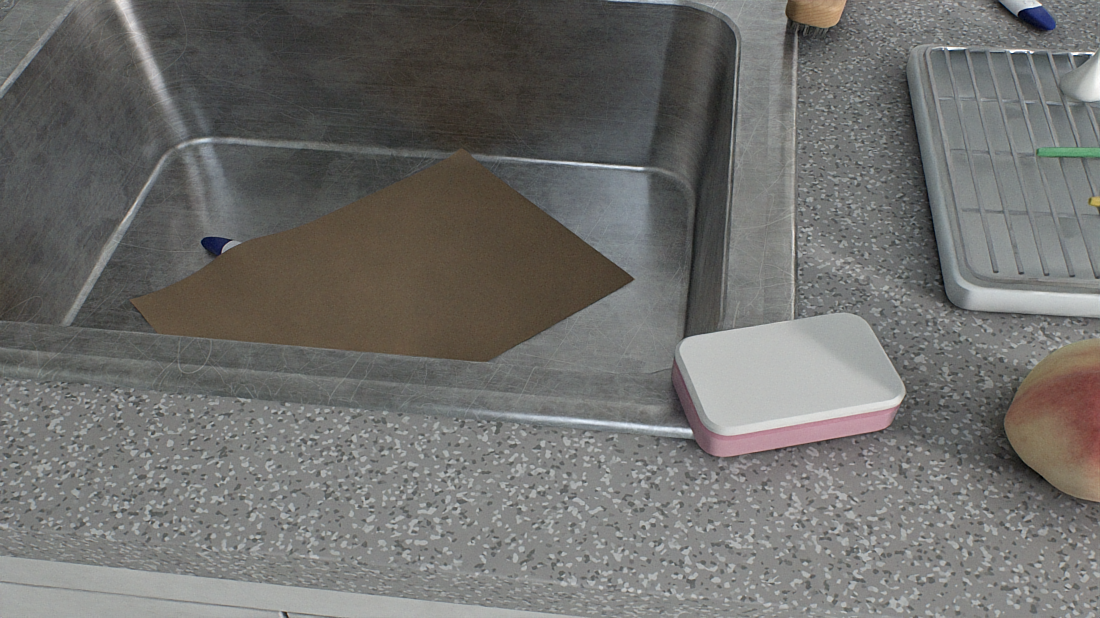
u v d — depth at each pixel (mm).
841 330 542
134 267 846
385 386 555
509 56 849
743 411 509
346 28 847
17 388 560
